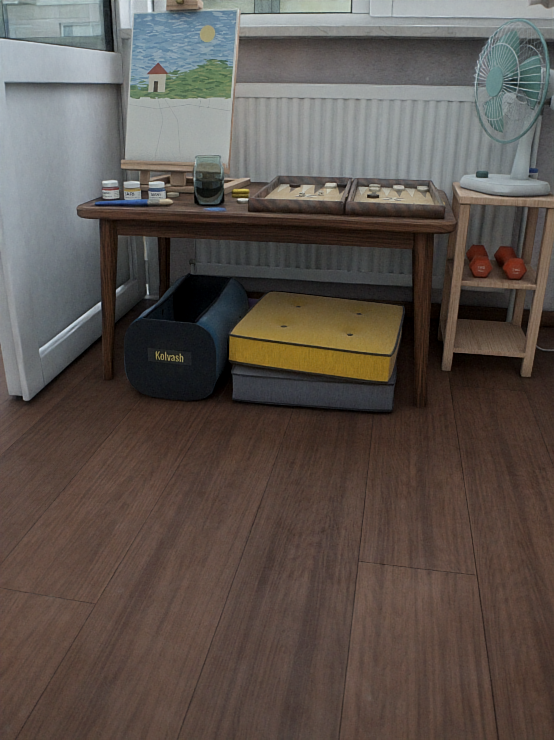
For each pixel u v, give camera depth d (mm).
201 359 1574
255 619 959
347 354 1508
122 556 1086
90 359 1870
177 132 1713
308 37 1902
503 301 2159
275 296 1849
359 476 1318
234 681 855
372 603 990
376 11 1951
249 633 933
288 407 1599
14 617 953
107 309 1665
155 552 1096
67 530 1147
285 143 1973
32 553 1088
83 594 1001
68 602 985
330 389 1559
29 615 958
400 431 1491
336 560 1082
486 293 2159
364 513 1203
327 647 910
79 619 953
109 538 1129
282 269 2128
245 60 2016
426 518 1189
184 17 1664
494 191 1624
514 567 1064
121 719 798
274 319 1667
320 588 1020
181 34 1673
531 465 1357
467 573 1052
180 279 1900
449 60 1910
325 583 1031
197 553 1095
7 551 1091
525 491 1269
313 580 1037
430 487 1282
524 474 1325
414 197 1672
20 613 961
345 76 1981
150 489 1269
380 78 1965
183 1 1639
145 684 848
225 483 1291
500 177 1740
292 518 1188
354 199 1629
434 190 1635
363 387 1545
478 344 1808
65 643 910
